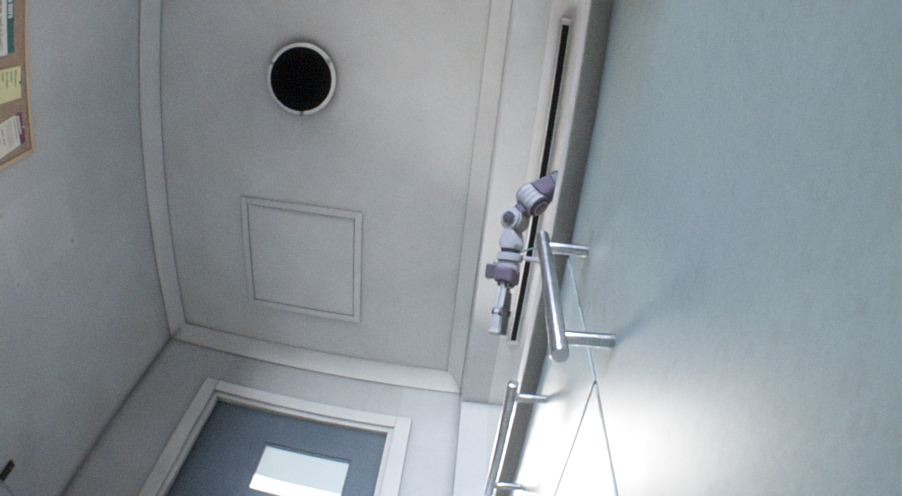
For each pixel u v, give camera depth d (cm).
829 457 11.0
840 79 13.4
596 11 47.5
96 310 182.5
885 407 9.4
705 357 20.8
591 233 46.3
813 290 13.9
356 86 209.5
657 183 30.6
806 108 15.4
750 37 19.8
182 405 210.1
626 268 34.6
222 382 228.9
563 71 170.0
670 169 28.6
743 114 20.3
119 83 187.5
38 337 141.7
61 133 153.3
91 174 176.0
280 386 237.8
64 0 140.0
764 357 16.1
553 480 44.6
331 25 201.0
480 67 205.5
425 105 211.4
